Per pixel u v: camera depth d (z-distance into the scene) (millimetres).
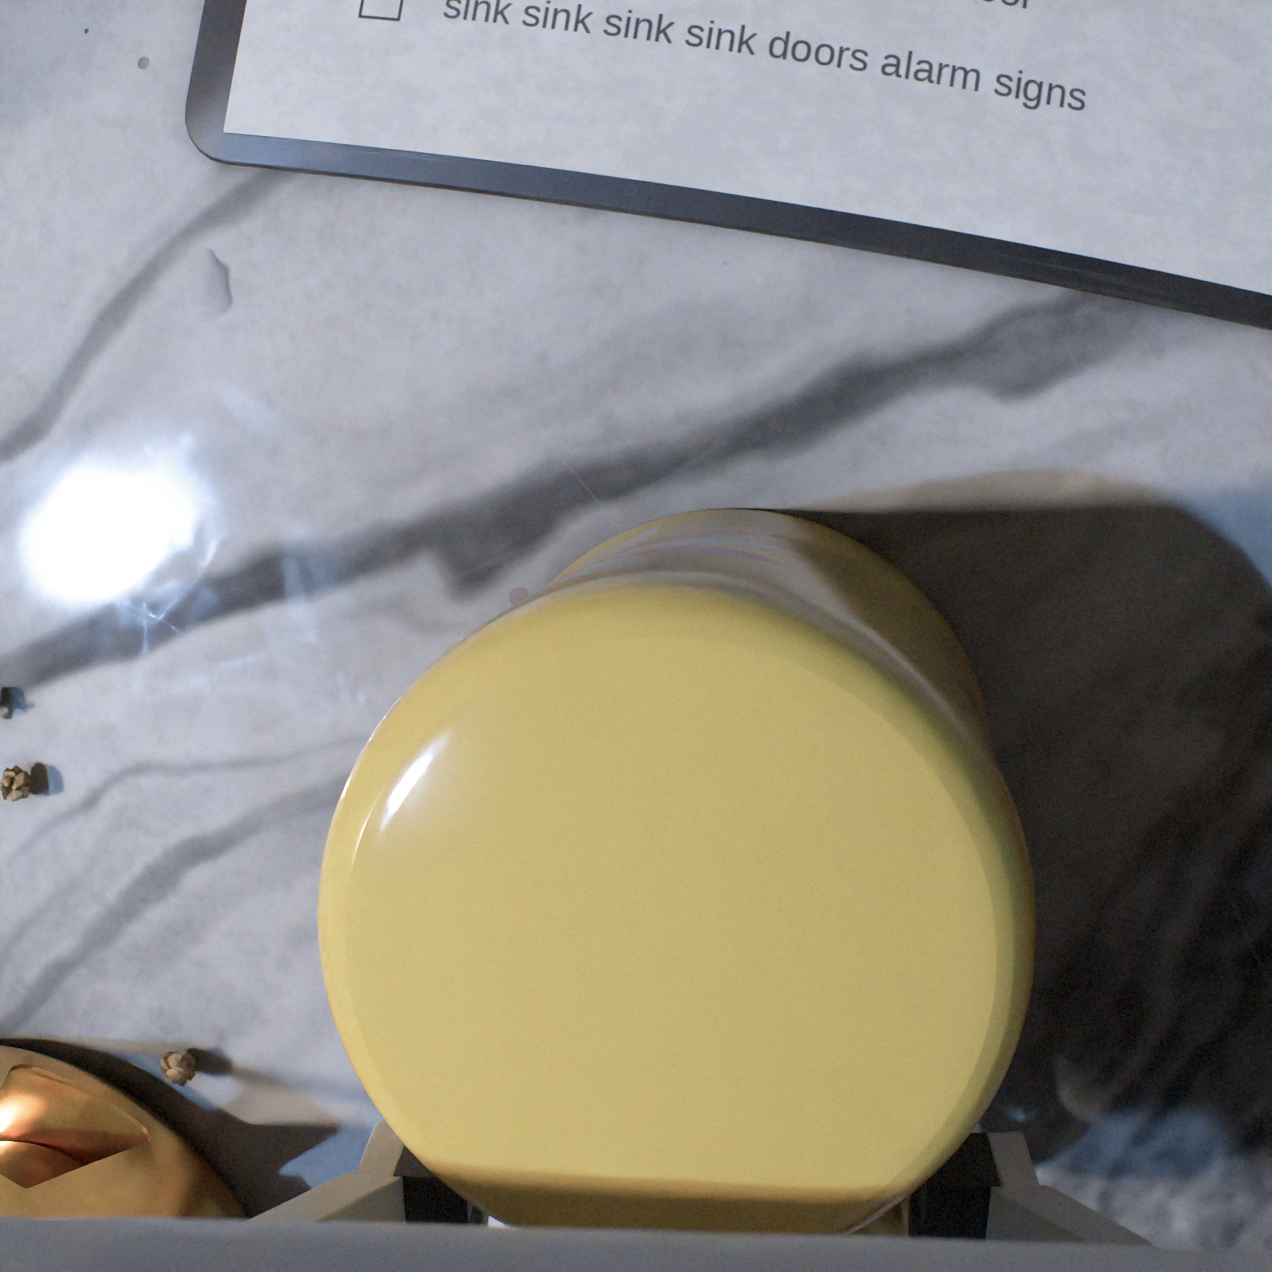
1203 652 267
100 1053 306
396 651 286
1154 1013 277
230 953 299
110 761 296
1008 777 275
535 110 265
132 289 283
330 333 279
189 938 299
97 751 296
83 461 289
